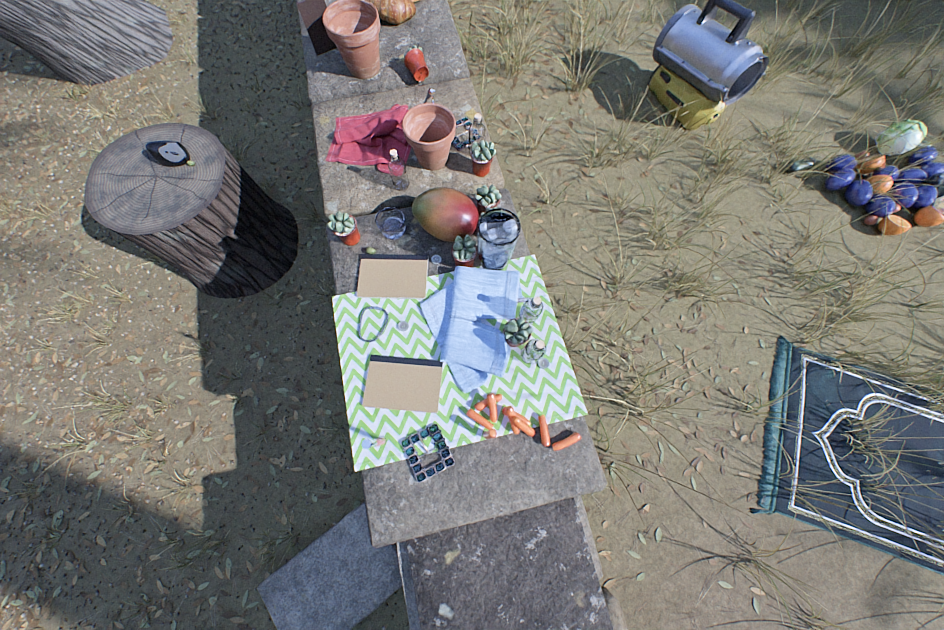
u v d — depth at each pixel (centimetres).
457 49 94.0
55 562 119.3
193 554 120.2
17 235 157.4
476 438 63.8
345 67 91.8
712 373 140.0
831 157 170.9
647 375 128.4
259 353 141.5
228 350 141.9
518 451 63.3
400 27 96.5
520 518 66.7
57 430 132.0
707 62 152.6
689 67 158.2
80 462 128.8
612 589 117.8
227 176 115.8
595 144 165.3
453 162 82.7
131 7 176.6
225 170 115.0
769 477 128.4
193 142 117.8
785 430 133.2
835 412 135.4
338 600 110.4
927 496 126.5
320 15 85.9
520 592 63.1
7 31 154.9
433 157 76.6
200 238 116.4
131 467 128.3
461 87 89.9
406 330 70.0
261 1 205.1
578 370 139.9
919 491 127.1
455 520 59.9
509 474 62.1
